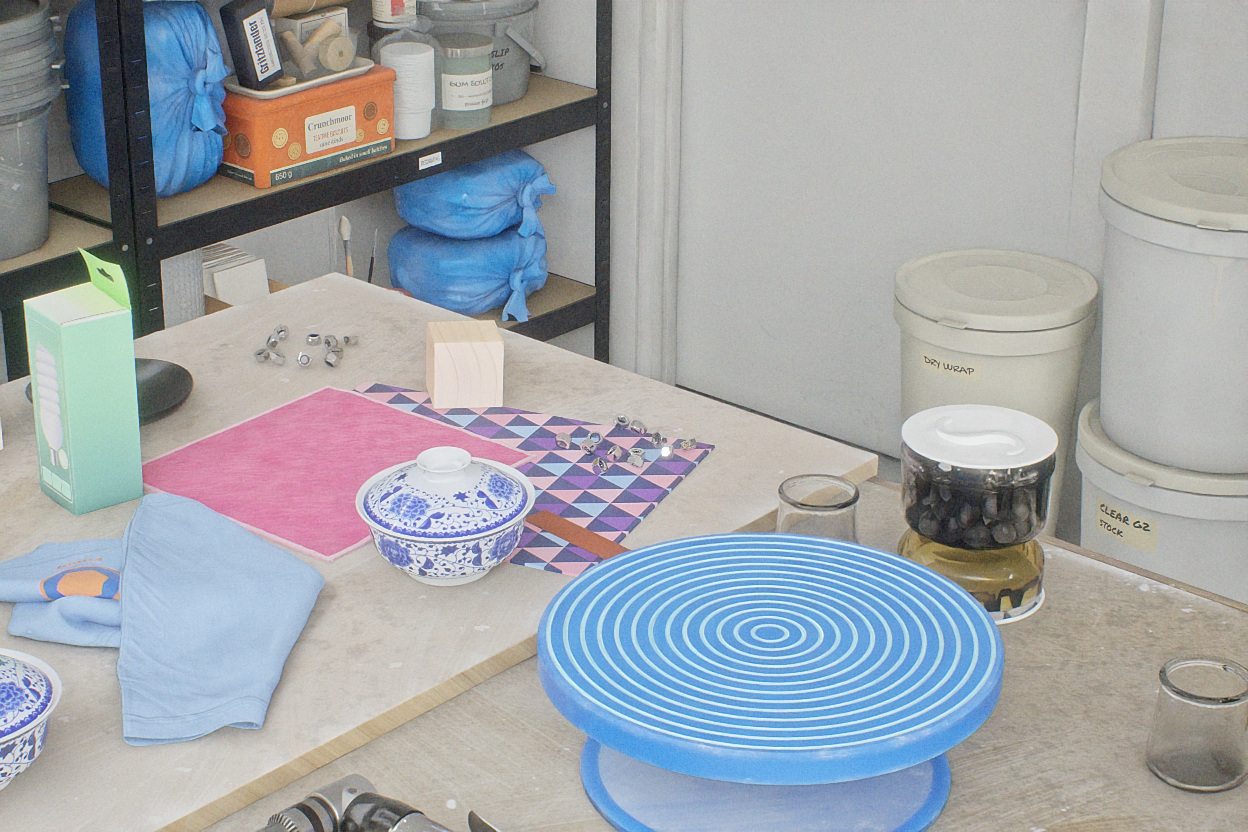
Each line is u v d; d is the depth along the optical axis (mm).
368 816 1497
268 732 1624
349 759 1628
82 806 1539
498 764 1625
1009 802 1589
